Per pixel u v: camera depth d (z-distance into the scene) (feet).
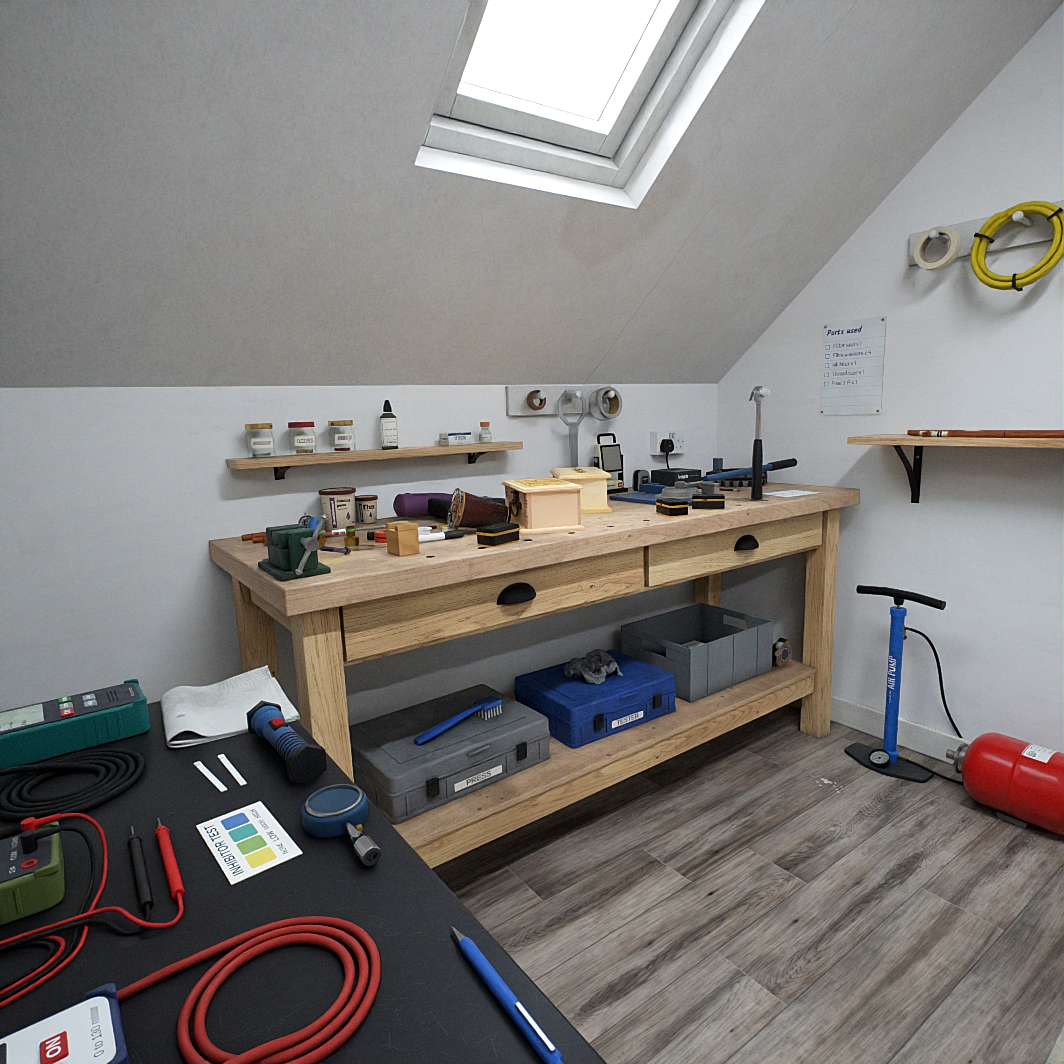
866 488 7.251
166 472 5.115
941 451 6.601
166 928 1.690
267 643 5.370
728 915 4.958
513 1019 1.385
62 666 4.877
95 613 4.957
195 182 3.869
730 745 7.433
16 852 1.826
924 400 6.666
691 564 5.955
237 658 5.584
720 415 8.665
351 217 4.469
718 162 5.387
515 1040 1.356
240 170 3.914
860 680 7.591
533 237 5.266
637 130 5.150
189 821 2.141
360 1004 1.452
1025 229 5.779
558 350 6.652
